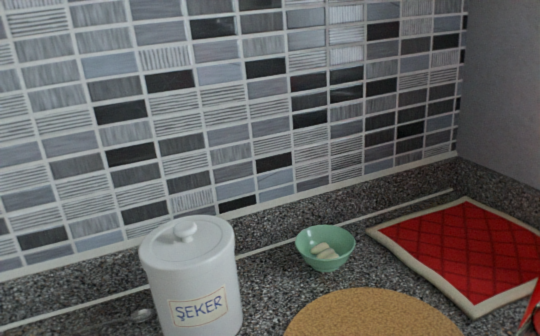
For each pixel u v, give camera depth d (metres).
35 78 0.368
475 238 0.498
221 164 0.477
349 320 0.386
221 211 0.499
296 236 0.537
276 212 0.510
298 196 0.536
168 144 0.442
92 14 0.370
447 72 0.574
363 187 0.557
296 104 0.491
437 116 0.595
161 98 0.422
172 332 0.363
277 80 0.469
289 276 0.467
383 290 0.421
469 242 0.491
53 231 0.423
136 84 0.408
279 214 0.513
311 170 0.535
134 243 0.461
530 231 0.492
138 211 0.455
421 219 0.544
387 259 0.482
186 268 0.327
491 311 0.384
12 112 0.369
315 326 0.383
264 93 0.468
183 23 0.406
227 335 0.376
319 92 0.498
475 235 0.504
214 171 0.476
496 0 0.504
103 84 0.395
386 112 0.553
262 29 0.442
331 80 0.500
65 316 0.428
